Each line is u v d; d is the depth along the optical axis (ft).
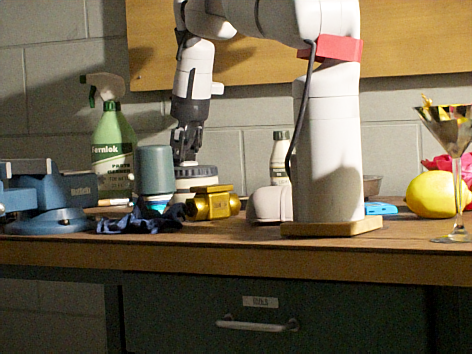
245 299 6.045
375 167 8.183
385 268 5.503
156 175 7.409
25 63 9.954
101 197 8.996
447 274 5.330
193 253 6.120
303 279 5.861
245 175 8.793
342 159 6.001
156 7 9.053
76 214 6.964
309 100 5.998
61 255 6.638
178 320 6.299
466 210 6.864
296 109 6.067
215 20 7.228
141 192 7.430
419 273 5.408
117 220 6.783
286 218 6.602
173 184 7.479
